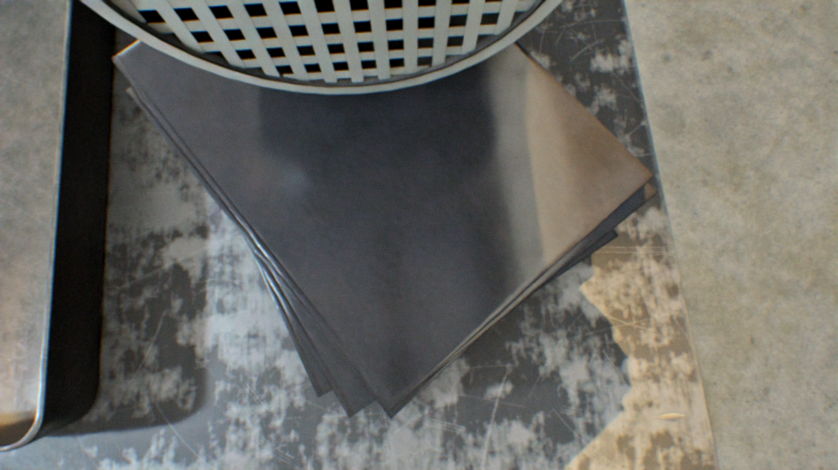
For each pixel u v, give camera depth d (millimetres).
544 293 272
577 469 251
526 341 266
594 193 220
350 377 227
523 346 265
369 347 203
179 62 236
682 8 1035
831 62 1004
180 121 228
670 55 1008
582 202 219
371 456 252
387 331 205
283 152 224
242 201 219
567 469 251
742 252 908
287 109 230
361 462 252
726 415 840
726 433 833
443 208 218
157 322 269
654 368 263
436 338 204
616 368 263
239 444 254
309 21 144
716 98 984
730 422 837
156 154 292
